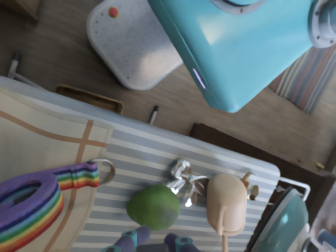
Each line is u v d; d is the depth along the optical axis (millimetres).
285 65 295
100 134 263
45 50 919
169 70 912
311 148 1884
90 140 261
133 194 307
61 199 218
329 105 1815
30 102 225
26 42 886
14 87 217
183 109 1268
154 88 1161
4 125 222
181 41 258
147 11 811
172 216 245
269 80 292
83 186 266
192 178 318
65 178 257
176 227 358
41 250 275
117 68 827
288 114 1643
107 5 754
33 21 876
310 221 551
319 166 826
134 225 323
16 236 169
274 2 259
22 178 227
